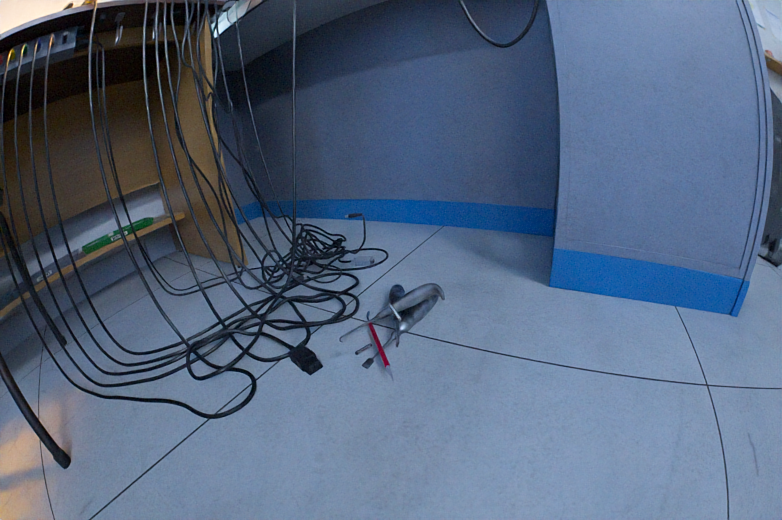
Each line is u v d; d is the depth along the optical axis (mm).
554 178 681
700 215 313
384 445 267
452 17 595
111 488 161
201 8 403
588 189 412
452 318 462
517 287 527
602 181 394
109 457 200
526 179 720
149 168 793
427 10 611
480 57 624
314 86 891
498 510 187
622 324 381
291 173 1118
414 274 617
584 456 213
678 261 362
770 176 186
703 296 347
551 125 624
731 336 274
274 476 231
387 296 544
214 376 366
